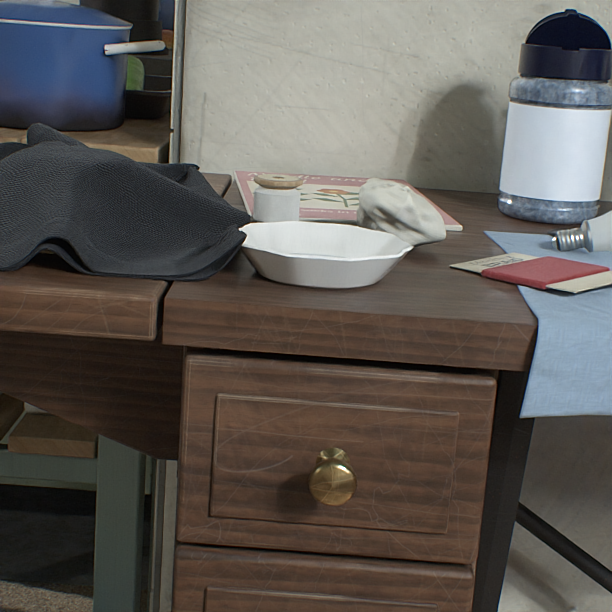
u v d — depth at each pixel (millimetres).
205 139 1035
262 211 761
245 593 633
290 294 617
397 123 1027
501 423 665
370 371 605
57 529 2063
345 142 1032
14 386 717
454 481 618
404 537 626
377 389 606
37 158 700
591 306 637
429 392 606
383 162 1036
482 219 884
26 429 1179
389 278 670
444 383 605
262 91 1023
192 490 622
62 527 2072
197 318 594
